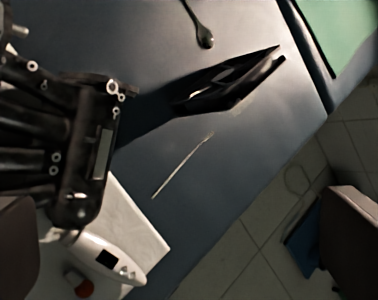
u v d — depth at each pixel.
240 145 0.690
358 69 0.946
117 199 0.536
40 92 0.429
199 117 0.631
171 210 0.595
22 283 0.084
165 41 0.592
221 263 1.513
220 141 0.659
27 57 0.467
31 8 0.471
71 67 0.500
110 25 0.535
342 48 0.893
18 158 0.416
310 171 1.879
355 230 0.083
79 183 0.439
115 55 0.539
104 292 0.523
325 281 1.945
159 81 0.584
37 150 0.430
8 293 0.078
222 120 0.663
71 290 0.495
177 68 0.605
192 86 0.617
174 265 0.601
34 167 0.427
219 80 0.556
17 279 0.082
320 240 0.106
